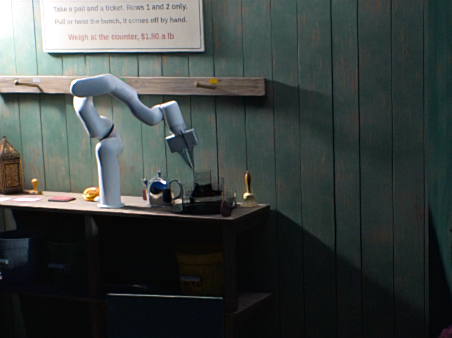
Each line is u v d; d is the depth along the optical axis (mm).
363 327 5077
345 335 5122
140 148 5396
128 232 5515
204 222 5323
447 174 5064
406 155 4838
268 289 5245
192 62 5190
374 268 5000
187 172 5311
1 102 5693
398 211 4901
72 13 5397
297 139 5039
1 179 5787
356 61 4853
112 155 5124
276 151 5094
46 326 5839
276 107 5053
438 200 4962
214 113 5191
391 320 5012
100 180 5163
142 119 5036
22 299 5874
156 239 5454
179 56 5213
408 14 4717
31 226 5759
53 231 5707
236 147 5177
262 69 5048
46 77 5520
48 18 5460
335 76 4907
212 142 5224
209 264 5027
